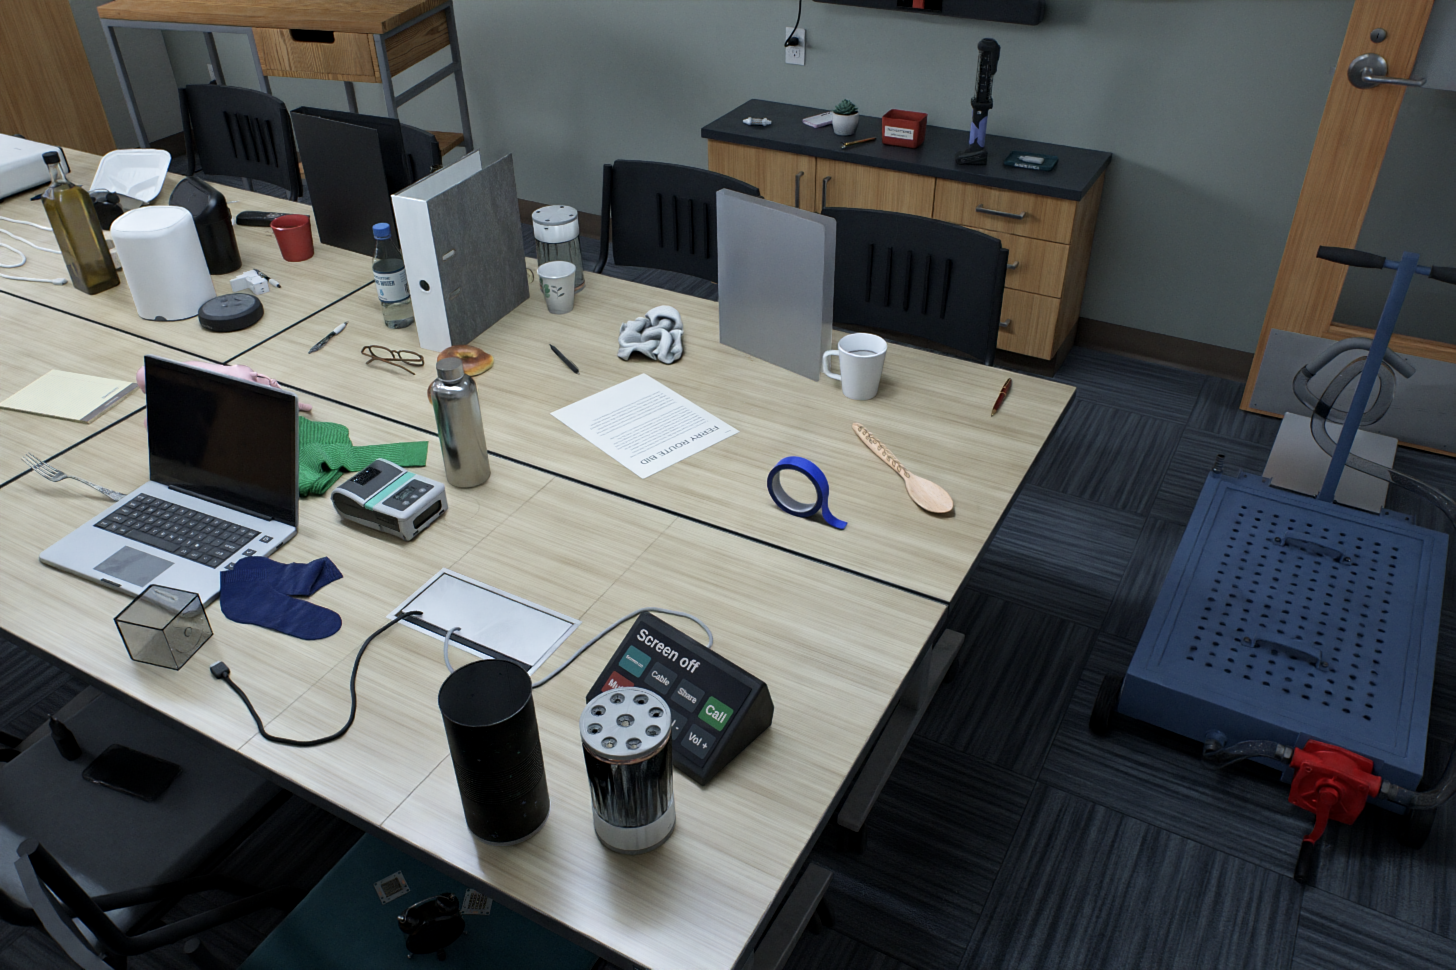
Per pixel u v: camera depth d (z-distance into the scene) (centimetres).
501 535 178.8
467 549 176.0
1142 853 215.5
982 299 243.9
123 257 233.9
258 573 171.1
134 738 181.7
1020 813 223.5
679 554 174.1
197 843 165.2
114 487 191.4
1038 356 350.2
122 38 507.2
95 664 156.8
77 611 165.9
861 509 182.6
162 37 523.6
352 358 226.5
